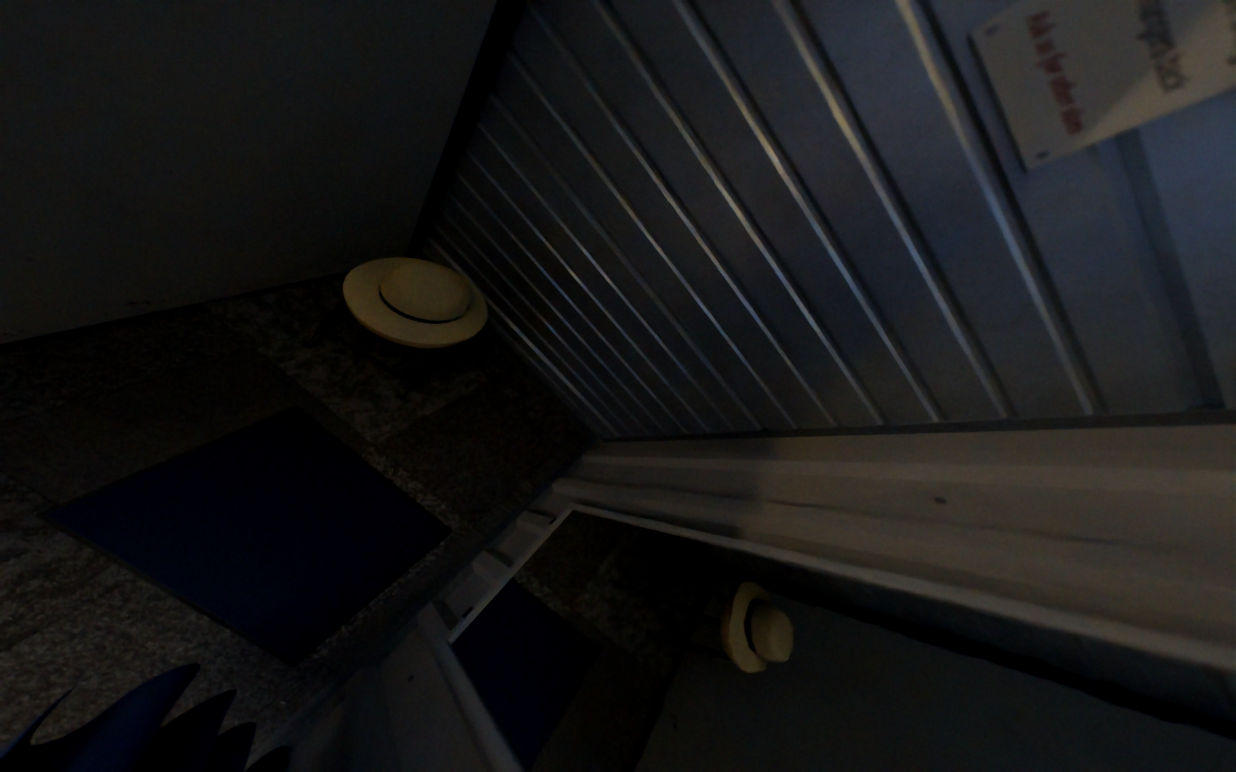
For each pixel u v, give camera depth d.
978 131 0.398
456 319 0.818
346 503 0.944
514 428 1.329
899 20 0.374
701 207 0.616
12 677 0.598
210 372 0.868
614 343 1.001
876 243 0.517
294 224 0.774
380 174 0.759
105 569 0.688
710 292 0.722
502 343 1.369
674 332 0.850
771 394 0.823
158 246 0.645
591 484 1.117
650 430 1.220
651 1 0.469
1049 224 0.415
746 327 0.732
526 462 1.314
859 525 0.538
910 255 0.505
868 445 0.721
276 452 0.891
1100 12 0.311
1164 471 0.415
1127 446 0.481
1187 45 0.301
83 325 0.744
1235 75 0.299
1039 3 0.323
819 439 0.815
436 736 0.585
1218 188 0.342
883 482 0.620
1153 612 0.335
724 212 0.601
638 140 0.596
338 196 0.759
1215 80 0.305
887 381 0.649
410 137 0.700
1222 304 0.387
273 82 0.478
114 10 0.344
